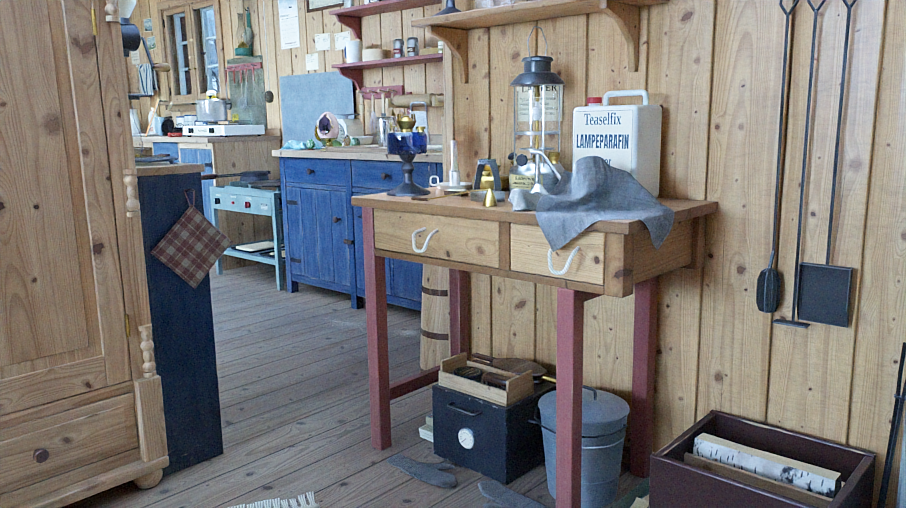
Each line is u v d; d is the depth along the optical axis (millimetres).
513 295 2214
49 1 1636
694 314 1815
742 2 1627
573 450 1625
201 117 4942
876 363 1549
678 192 1796
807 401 1659
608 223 1444
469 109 2225
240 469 2015
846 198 1541
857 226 1535
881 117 1480
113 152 1763
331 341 3167
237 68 5180
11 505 1686
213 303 3881
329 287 3829
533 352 2194
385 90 4151
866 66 1481
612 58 1866
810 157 1577
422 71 3954
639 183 1645
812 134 1568
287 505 1808
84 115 1706
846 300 1551
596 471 1751
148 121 6309
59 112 1668
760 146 1645
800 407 1671
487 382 1968
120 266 1810
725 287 1750
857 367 1580
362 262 3603
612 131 1731
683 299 1829
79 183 1724
